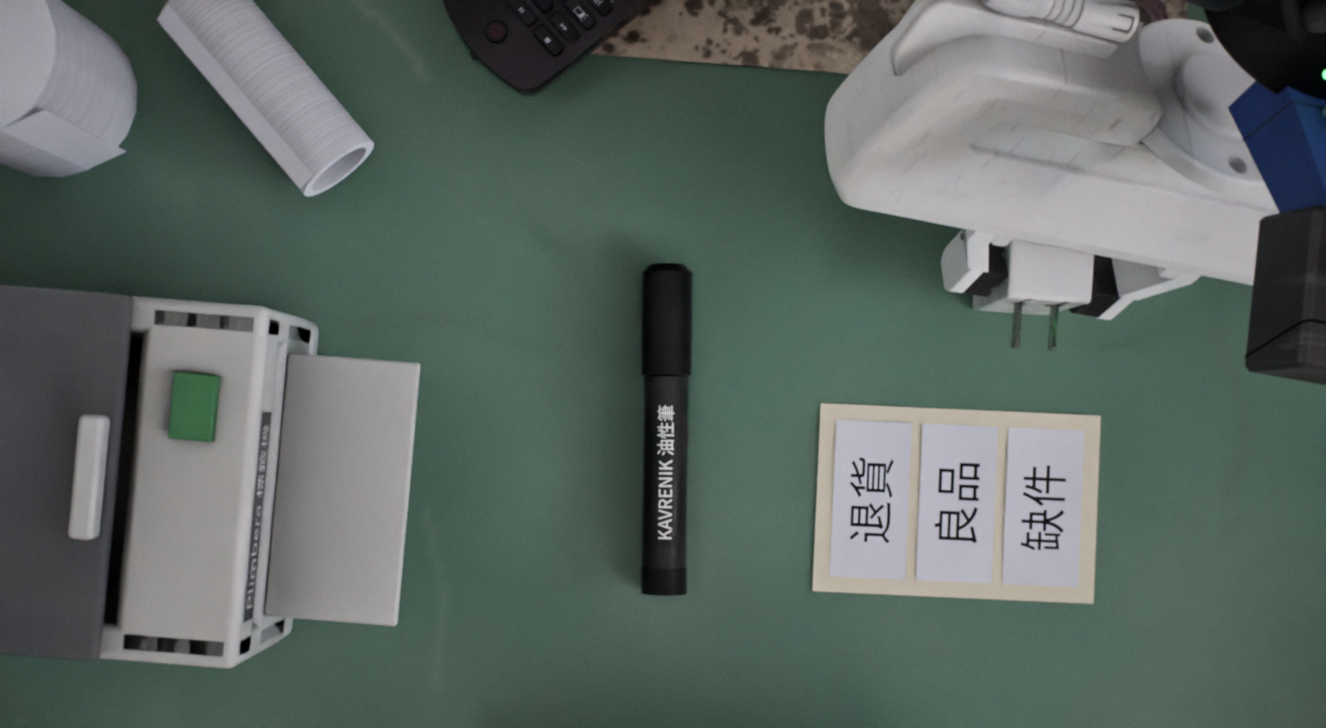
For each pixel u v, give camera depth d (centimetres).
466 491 61.7
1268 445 61.6
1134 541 61.5
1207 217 50.9
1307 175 42.3
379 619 55.8
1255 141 44.7
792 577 61.5
